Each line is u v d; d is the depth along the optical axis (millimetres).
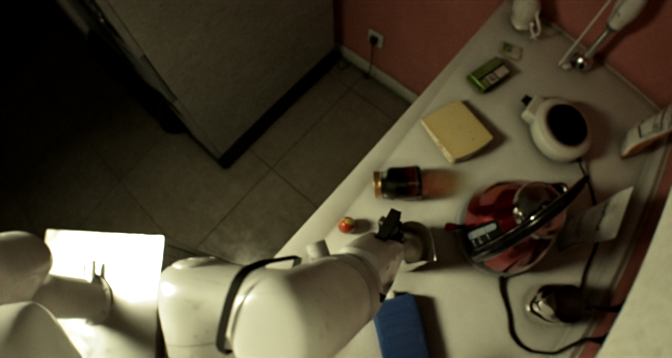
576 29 859
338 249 737
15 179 1815
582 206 736
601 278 661
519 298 682
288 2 1250
